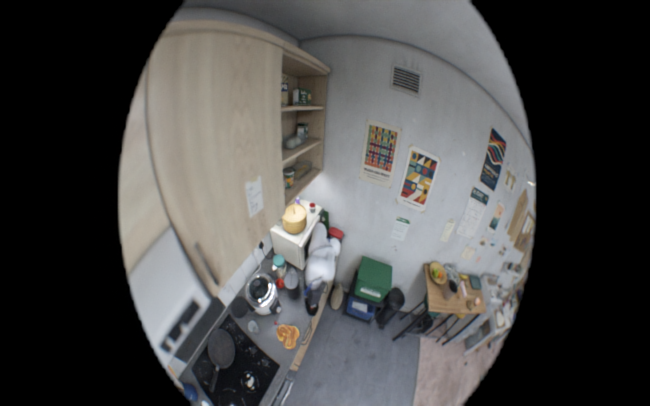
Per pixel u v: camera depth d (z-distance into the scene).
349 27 0.623
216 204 0.355
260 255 1.080
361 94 0.902
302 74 0.924
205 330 0.486
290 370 0.638
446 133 0.714
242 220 0.486
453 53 0.364
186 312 0.144
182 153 0.207
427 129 0.783
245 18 0.383
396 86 0.763
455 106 0.599
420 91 0.703
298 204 1.146
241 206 0.470
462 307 0.693
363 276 1.231
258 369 0.477
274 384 0.437
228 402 0.223
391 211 1.155
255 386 0.387
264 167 0.557
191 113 0.203
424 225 1.054
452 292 0.746
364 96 0.899
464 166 0.709
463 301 0.734
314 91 1.010
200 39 0.132
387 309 1.313
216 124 0.295
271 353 0.583
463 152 0.680
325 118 1.089
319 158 1.234
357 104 0.945
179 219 0.221
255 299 0.690
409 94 0.752
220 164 0.345
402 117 0.841
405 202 1.066
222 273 0.400
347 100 0.962
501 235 0.574
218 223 0.372
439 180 0.864
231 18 0.311
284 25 0.597
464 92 0.510
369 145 1.029
